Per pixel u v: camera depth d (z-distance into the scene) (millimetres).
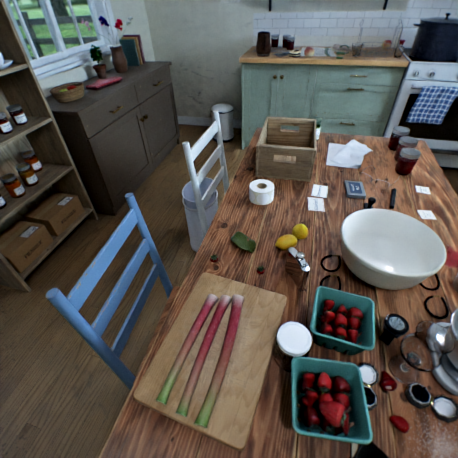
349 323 640
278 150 1139
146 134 2509
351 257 736
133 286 1748
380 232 871
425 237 780
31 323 1578
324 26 2631
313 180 1208
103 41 2552
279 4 2620
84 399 1273
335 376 562
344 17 2546
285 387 602
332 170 1264
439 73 2119
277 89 2578
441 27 1956
